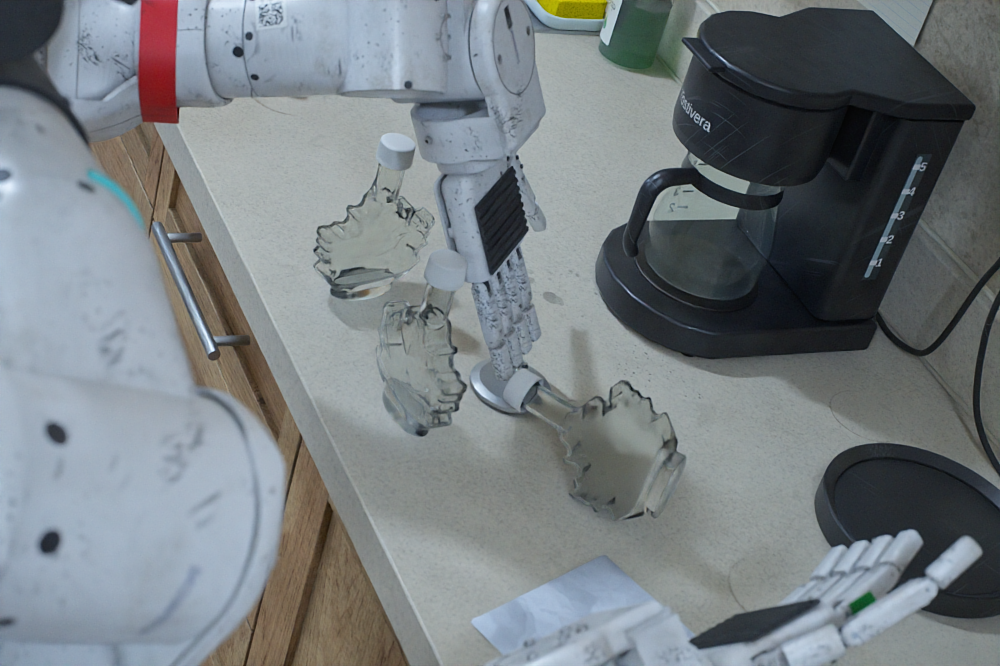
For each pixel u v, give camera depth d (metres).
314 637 1.523
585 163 1.789
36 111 0.753
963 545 0.947
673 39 2.001
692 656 0.953
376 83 1.202
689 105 1.477
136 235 0.725
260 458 0.704
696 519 1.380
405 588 1.238
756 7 1.889
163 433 0.676
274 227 1.554
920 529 1.416
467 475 1.352
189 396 0.711
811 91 1.425
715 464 1.443
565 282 1.603
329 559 1.484
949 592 1.365
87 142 0.798
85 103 1.229
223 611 0.703
